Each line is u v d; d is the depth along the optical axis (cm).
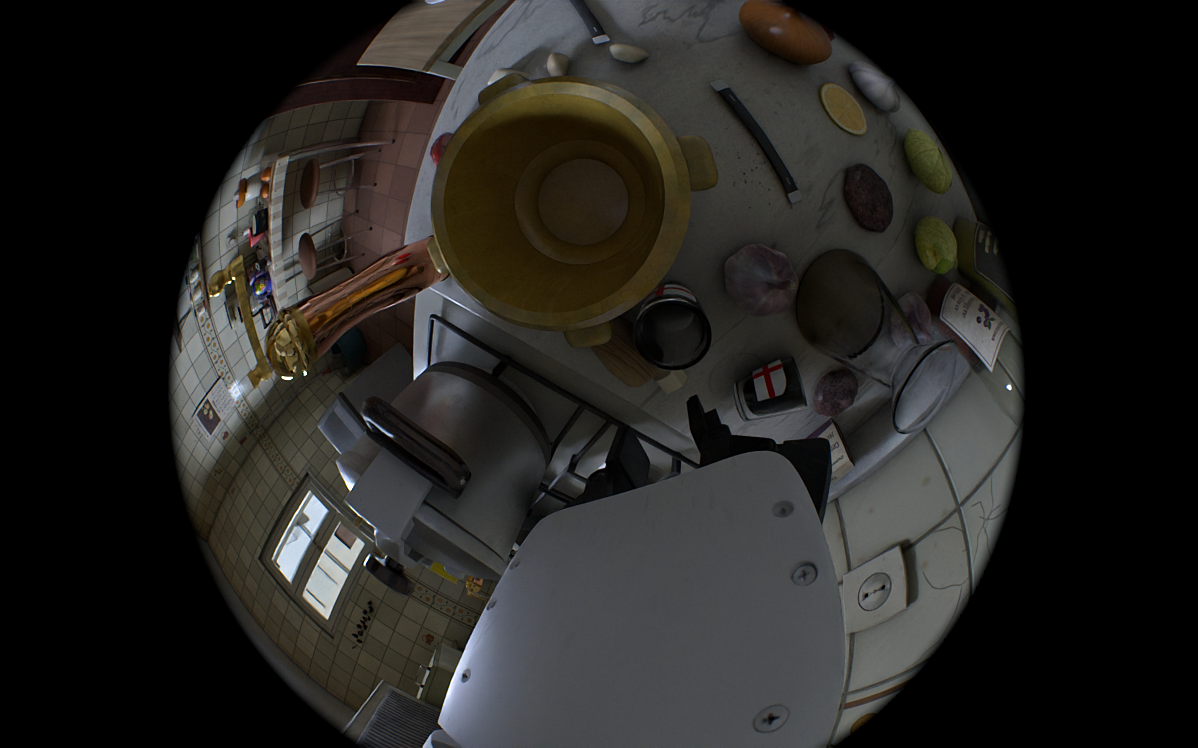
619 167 13.6
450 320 30.5
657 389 27.3
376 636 73.6
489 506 21.9
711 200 15.6
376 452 18.0
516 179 14.6
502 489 23.8
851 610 11.4
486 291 14.2
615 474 13.1
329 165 55.3
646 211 14.6
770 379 19.6
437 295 28.6
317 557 83.1
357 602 82.0
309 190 48.6
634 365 21.1
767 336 20.8
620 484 12.6
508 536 23.8
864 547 15.5
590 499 11.1
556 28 6.6
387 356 147.5
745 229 16.2
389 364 147.9
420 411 22.5
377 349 173.6
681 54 7.7
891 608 6.9
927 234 6.4
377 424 13.1
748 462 6.9
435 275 20.4
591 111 8.7
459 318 30.0
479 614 123.2
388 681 52.4
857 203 10.1
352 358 161.1
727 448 9.2
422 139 73.0
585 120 10.1
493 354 30.2
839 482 22.4
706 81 9.1
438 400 24.0
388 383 144.7
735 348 22.4
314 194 51.7
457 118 13.5
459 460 14.7
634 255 15.1
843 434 24.2
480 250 14.8
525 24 6.0
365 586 93.4
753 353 22.2
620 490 12.6
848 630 9.9
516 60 9.4
